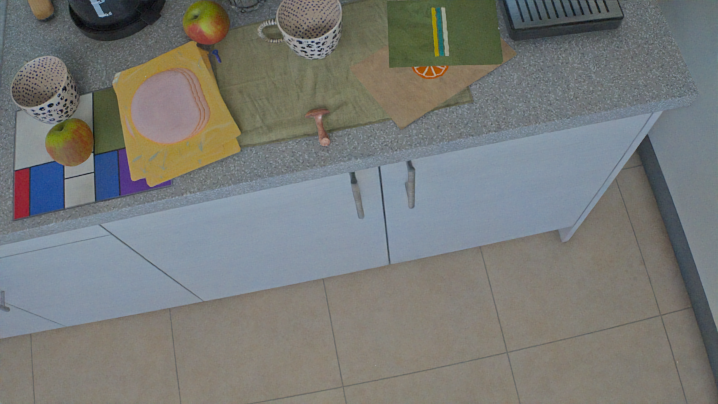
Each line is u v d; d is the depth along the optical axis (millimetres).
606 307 1754
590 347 1719
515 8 993
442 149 985
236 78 1026
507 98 982
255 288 1657
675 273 1771
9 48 1091
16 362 1809
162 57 1033
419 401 1703
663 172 1769
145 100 1000
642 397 1660
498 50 1010
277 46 1042
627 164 1898
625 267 1789
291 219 1250
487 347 1741
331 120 988
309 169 963
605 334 1728
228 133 974
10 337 1838
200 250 1316
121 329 1826
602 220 1843
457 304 1788
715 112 1429
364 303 1808
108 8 1015
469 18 1035
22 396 1772
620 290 1767
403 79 1003
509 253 1829
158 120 985
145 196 966
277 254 1433
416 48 1020
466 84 992
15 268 1213
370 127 980
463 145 985
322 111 956
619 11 980
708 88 1437
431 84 997
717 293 1579
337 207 1238
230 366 1770
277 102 1005
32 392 1775
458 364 1730
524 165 1219
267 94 1011
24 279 1280
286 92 1011
